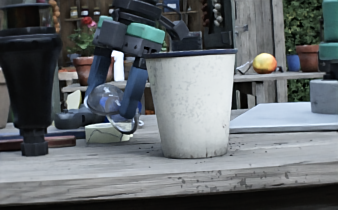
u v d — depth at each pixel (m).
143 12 0.741
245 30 5.517
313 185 0.613
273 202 0.660
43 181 0.598
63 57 7.420
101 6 7.400
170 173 0.603
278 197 0.660
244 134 0.831
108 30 0.741
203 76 0.643
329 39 0.944
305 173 0.610
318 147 0.683
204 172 0.605
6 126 1.122
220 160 0.640
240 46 5.529
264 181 0.608
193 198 0.655
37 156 0.734
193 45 7.023
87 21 3.236
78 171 0.620
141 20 0.745
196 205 0.656
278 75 3.278
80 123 0.951
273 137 0.785
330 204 0.663
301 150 0.670
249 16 5.515
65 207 0.649
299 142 0.729
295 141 0.739
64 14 7.385
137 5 0.739
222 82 0.655
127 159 0.679
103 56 0.783
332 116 0.891
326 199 0.662
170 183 0.604
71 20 7.245
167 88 0.652
